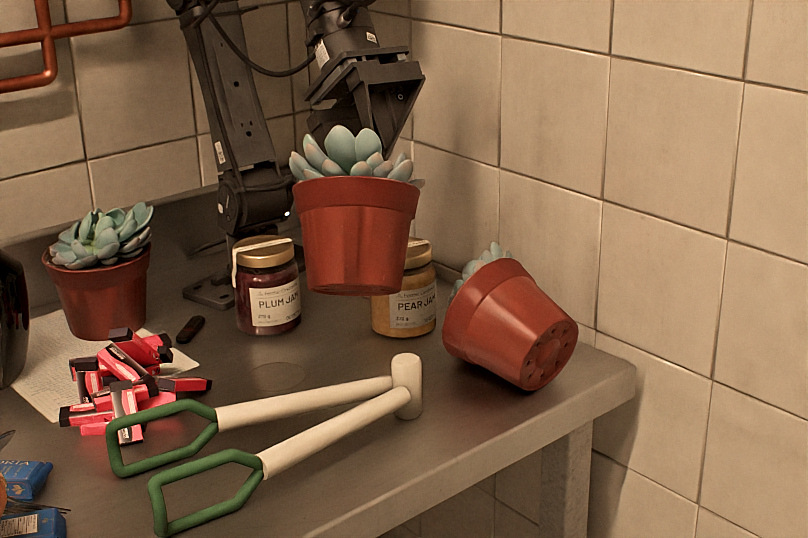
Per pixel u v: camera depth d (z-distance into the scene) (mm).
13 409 1047
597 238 1126
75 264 1122
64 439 994
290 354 1142
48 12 1166
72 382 1093
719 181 986
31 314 1249
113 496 909
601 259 1129
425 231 1351
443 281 1311
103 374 1053
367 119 951
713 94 965
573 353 1130
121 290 1156
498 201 1232
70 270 1127
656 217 1060
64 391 1076
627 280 1109
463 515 1462
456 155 1268
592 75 1068
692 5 956
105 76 1261
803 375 974
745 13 917
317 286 960
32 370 1119
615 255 1112
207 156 1386
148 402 1023
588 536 1271
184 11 1237
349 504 891
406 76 968
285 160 1471
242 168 1428
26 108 1209
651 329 1102
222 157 1248
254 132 1247
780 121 920
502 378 1084
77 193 1281
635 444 1167
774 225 953
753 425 1034
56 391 1076
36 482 899
